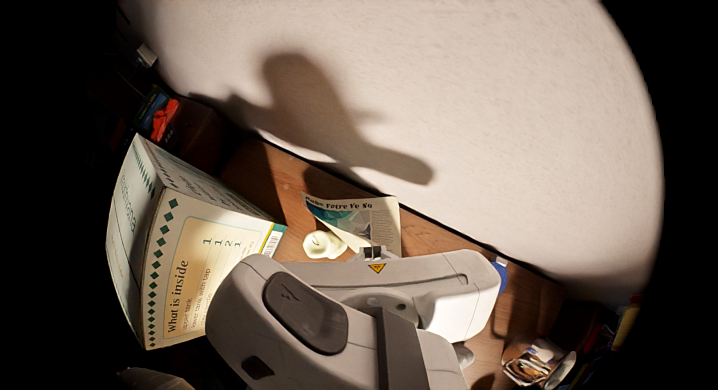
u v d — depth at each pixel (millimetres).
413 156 212
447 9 56
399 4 65
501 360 251
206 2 80
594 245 101
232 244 263
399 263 155
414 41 85
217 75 238
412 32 80
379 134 206
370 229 398
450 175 204
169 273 148
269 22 105
